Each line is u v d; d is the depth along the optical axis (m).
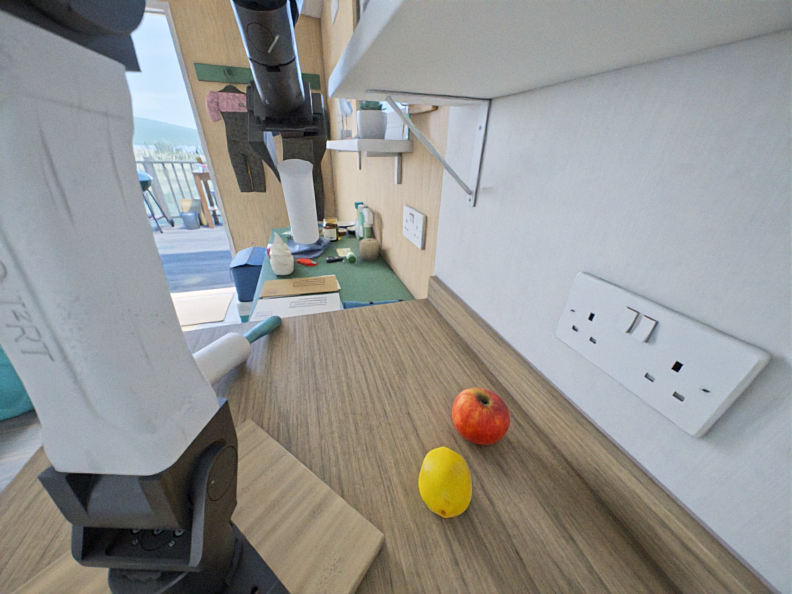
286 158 2.192
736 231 0.189
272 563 0.235
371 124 0.728
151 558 0.173
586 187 0.285
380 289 0.856
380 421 0.375
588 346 0.296
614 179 0.258
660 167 0.224
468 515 0.281
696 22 0.153
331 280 0.893
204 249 3.659
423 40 0.188
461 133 0.484
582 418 0.315
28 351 0.121
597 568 0.248
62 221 0.109
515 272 0.400
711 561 0.211
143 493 0.151
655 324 0.234
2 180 0.096
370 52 0.215
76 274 0.115
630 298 0.250
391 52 0.214
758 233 0.180
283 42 0.306
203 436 0.180
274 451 0.320
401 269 0.908
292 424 0.368
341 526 0.259
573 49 0.198
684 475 0.236
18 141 0.095
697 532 0.223
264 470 0.301
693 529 0.224
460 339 0.541
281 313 0.712
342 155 1.767
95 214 0.120
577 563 0.251
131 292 0.138
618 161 0.253
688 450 0.231
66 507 0.157
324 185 2.427
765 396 0.186
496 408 0.327
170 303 0.162
